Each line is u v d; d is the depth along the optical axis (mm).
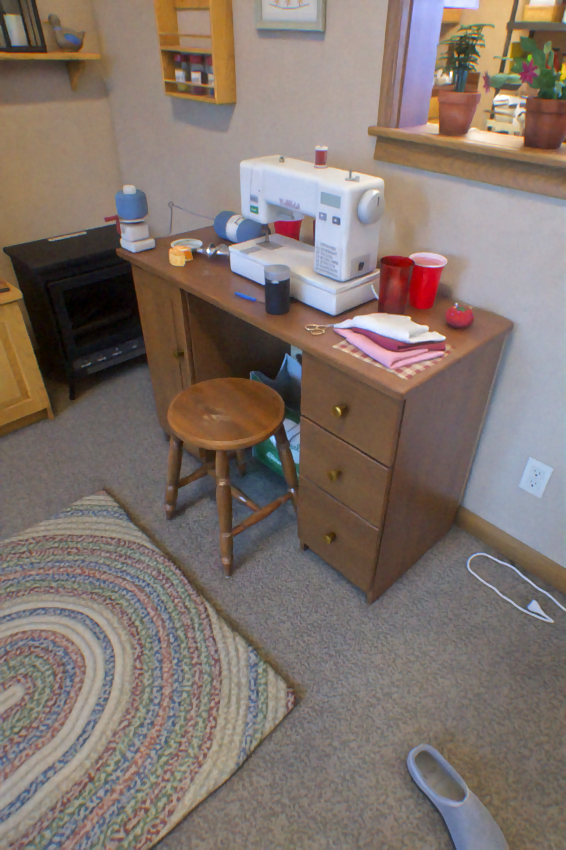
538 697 1313
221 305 1365
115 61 2063
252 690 1299
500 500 1602
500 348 1338
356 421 1193
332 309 1279
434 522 1591
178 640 1404
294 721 1255
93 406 2260
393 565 1498
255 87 1616
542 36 4574
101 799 1112
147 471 1943
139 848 1043
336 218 1187
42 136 2099
